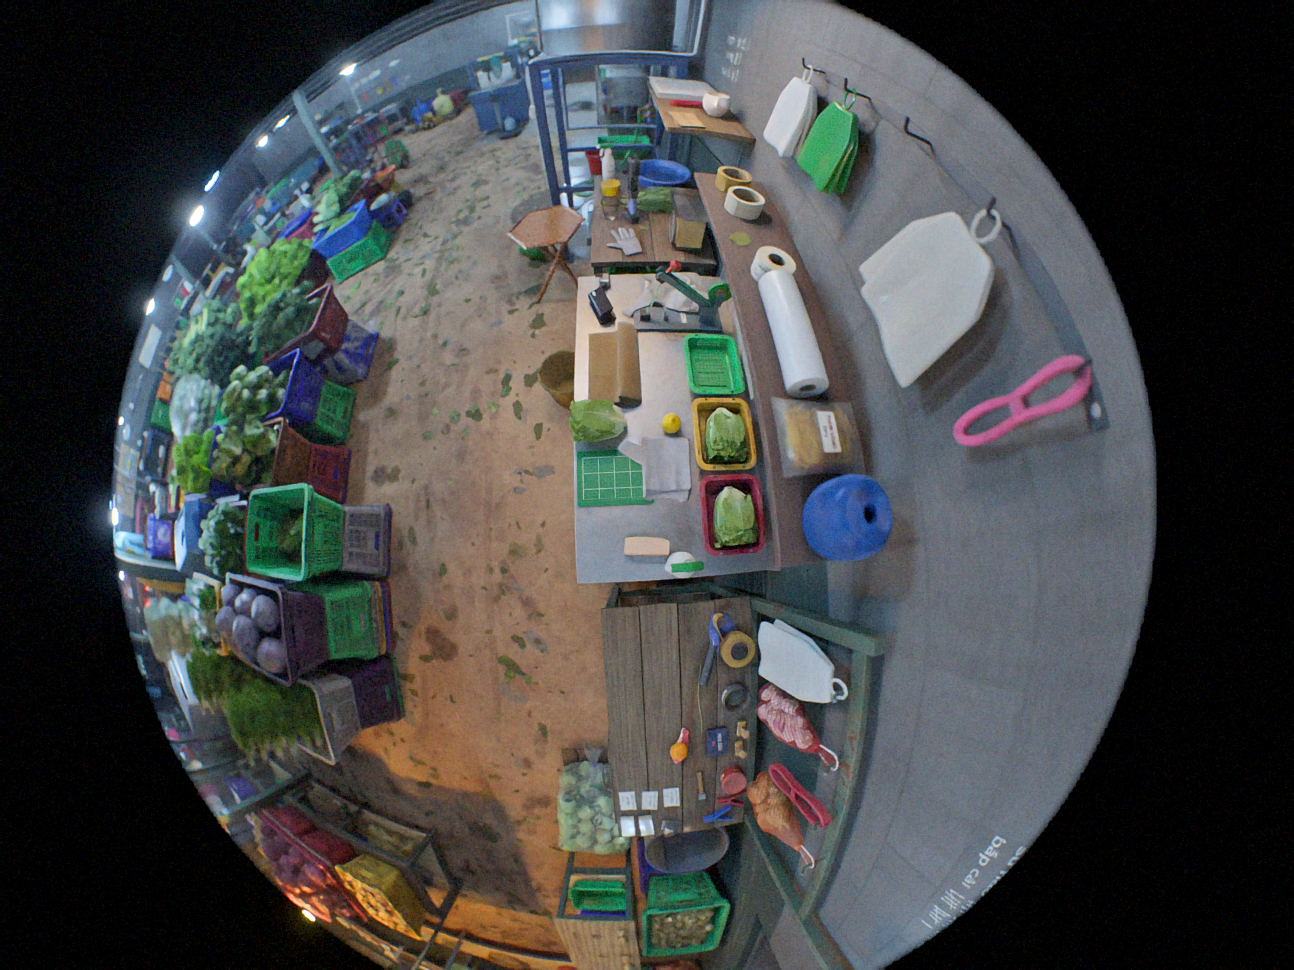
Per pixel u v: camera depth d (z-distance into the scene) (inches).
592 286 45.25
